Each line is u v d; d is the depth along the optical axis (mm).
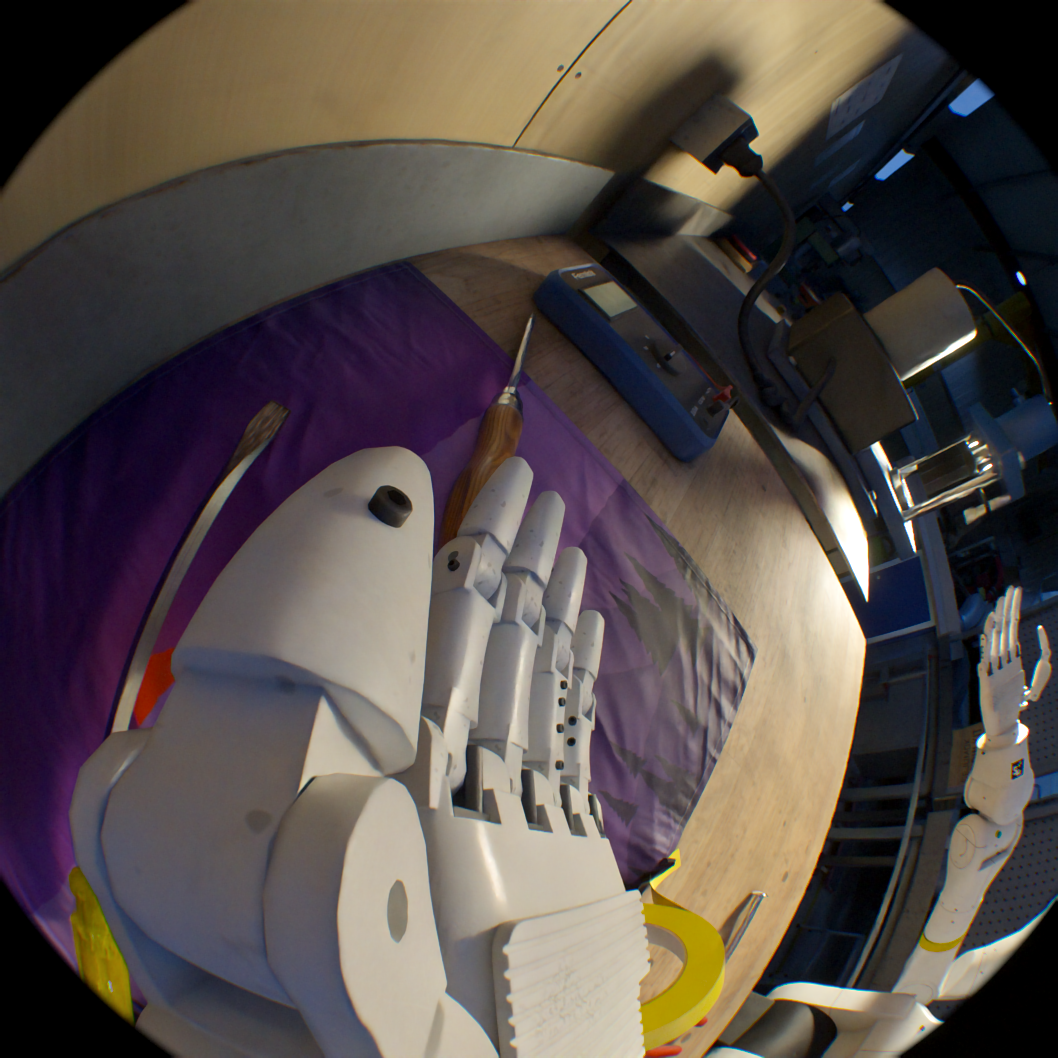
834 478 573
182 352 141
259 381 163
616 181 370
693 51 150
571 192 294
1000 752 172
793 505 416
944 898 145
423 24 71
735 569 303
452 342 233
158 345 124
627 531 251
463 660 73
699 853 197
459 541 93
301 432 168
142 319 103
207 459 140
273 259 149
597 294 277
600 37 120
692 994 66
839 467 616
